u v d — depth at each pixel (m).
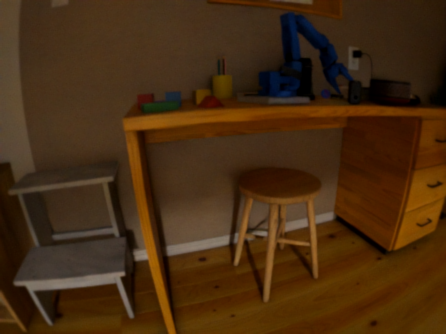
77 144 0.909
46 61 0.770
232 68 1.013
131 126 0.498
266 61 1.047
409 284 0.897
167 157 1.046
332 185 1.383
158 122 0.513
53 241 0.943
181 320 0.824
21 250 0.811
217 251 1.223
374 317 0.774
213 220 1.209
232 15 0.939
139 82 0.917
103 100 0.893
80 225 1.008
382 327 0.724
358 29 1.133
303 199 0.802
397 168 0.980
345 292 0.916
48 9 0.703
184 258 1.171
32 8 0.675
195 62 0.960
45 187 0.740
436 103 1.350
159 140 0.983
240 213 1.244
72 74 0.822
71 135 0.890
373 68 1.235
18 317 0.639
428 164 0.934
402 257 1.071
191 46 0.934
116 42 0.840
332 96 0.923
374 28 1.161
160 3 0.841
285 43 0.703
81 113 0.879
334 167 1.347
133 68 0.893
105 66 0.855
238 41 0.983
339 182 1.372
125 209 1.055
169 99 0.633
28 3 0.660
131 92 0.919
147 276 1.043
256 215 1.278
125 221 1.071
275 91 0.677
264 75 0.688
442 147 0.942
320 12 1.027
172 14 0.869
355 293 0.903
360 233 1.269
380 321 0.751
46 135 0.855
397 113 0.723
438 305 0.750
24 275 0.645
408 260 1.043
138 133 0.596
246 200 0.985
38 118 0.824
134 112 0.579
